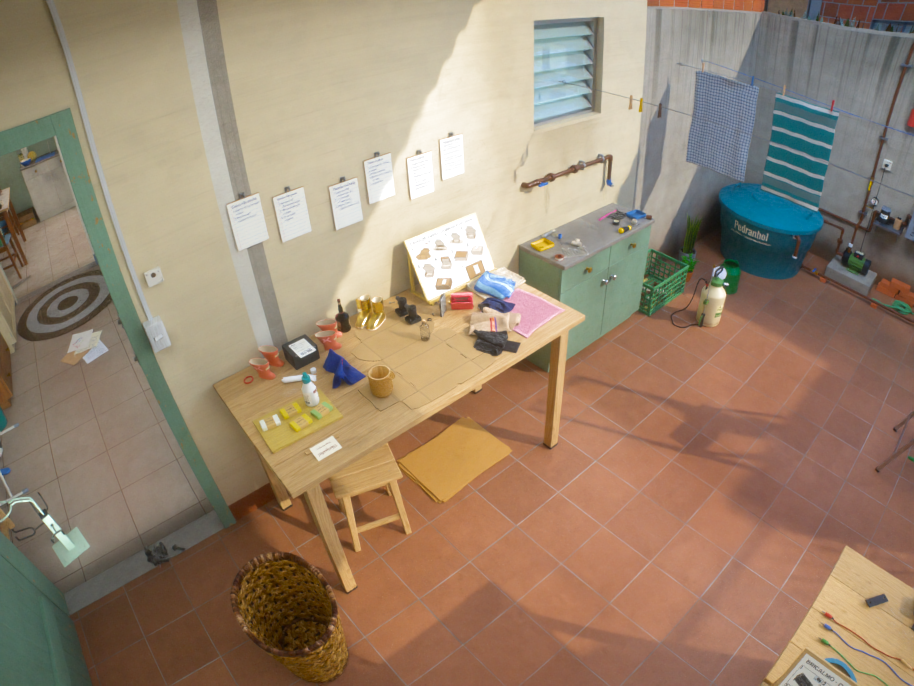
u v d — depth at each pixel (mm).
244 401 2201
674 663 2031
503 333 2461
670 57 3386
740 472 2815
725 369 3487
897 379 3270
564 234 3310
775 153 3218
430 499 2826
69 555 2483
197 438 2362
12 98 1297
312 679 2003
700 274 4427
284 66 1873
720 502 2676
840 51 3615
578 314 2570
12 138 1338
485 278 2748
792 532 2467
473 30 2329
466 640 2210
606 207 3605
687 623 2174
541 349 3496
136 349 1975
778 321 3874
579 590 2369
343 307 2602
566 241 3239
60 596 2233
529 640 2193
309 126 2066
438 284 2697
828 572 2247
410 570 2501
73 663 1886
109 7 1360
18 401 3513
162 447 3150
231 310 2212
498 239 3096
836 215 4308
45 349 4040
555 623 2249
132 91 1548
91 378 3704
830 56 3699
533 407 3319
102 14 1357
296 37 1843
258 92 1860
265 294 2290
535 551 2552
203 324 2150
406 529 2636
